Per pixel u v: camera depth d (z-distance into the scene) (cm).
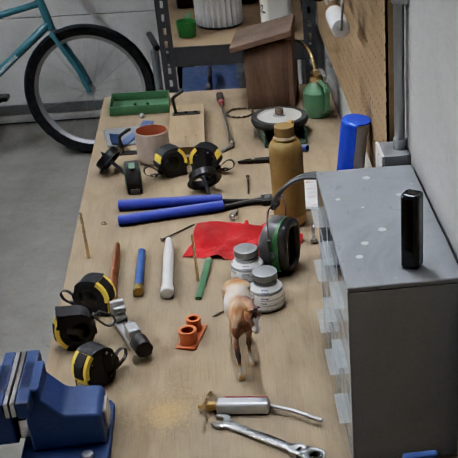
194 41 304.8
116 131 271.2
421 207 135.8
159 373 173.7
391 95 177.6
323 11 271.2
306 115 264.5
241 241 212.9
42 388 151.4
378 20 177.7
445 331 142.2
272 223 197.8
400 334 141.2
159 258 209.5
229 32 312.4
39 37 476.8
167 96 292.8
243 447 156.2
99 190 239.0
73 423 152.2
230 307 168.9
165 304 193.5
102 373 169.1
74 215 442.8
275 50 276.0
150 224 223.1
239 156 255.4
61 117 541.6
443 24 138.1
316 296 195.2
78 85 534.5
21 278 395.2
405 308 139.2
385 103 178.9
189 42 304.0
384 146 177.0
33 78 483.6
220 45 301.6
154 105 281.8
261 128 260.6
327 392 168.2
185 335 179.0
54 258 408.9
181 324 187.2
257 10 333.9
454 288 138.8
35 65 481.2
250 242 213.0
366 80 200.5
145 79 492.2
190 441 157.7
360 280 137.8
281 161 211.7
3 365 153.6
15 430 151.8
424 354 143.6
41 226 434.1
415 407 148.1
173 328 186.1
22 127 535.4
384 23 171.4
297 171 213.8
